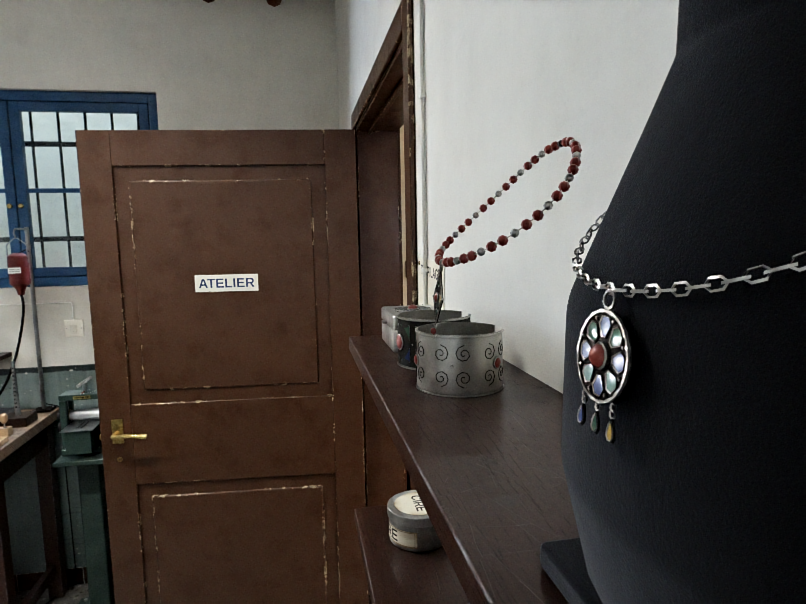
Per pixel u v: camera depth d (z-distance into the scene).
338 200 2.013
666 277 0.152
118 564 2.088
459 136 0.782
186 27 2.635
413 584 0.654
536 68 0.528
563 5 0.472
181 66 2.650
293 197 2.001
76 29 2.554
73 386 2.720
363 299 2.108
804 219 0.125
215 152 1.955
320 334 2.073
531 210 0.553
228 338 2.036
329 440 2.112
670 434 0.147
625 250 0.174
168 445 2.056
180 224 1.974
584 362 0.179
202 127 2.696
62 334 2.685
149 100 2.668
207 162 1.957
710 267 0.141
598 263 0.191
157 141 1.933
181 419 2.050
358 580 2.186
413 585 0.652
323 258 2.042
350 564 2.175
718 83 0.155
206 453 2.073
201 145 1.948
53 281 2.680
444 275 0.891
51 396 2.707
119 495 2.059
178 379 2.035
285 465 2.107
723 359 0.133
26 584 2.780
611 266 0.180
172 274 1.991
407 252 1.123
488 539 0.262
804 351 0.119
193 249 1.988
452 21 0.792
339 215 2.019
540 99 0.523
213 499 2.098
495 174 0.648
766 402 0.125
